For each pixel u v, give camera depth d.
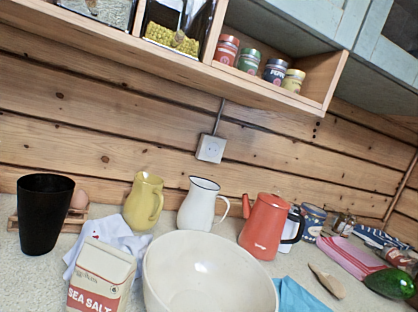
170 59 0.354
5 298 0.327
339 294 0.543
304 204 0.837
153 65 0.460
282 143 0.840
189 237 0.470
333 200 1.028
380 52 0.483
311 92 0.514
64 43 0.526
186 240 0.468
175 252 0.455
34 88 0.548
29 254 0.403
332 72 0.471
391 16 0.684
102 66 0.581
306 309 0.470
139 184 0.549
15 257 0.400
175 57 0.355
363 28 0.450
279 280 0.532
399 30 0.740
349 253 0.804
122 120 0.634
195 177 0.656
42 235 0.394
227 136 0.757
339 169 0.981
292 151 0.866
